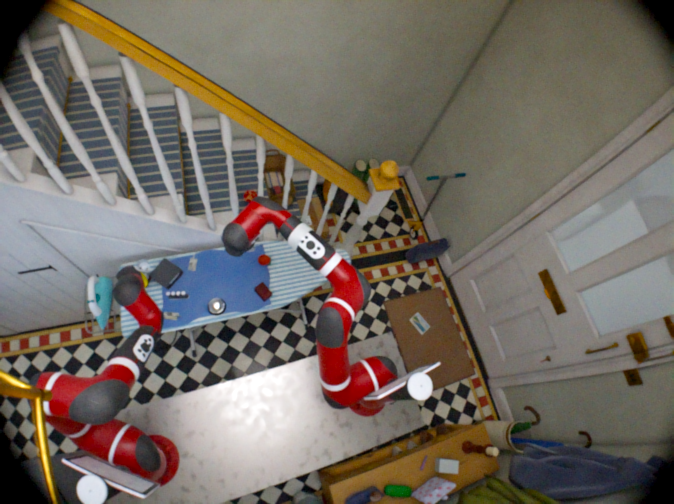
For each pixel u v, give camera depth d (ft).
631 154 4.586
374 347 5.484
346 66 6.515
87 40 4.476
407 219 9.879
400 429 5.045
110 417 2.399
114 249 4.798
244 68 5.908
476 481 6.274
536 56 5.764
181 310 4.994
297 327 8.144
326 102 7.252
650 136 4.260
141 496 2.592
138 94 2.718
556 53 5.376
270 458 4.499
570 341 6.171
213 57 5.516
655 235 4.453
